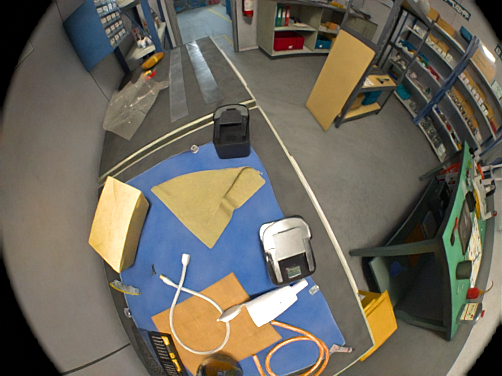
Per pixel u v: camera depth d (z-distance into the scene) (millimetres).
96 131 340
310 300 249
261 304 211
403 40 1301
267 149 365
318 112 1447
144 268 251
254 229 299
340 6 1429
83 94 244
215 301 240
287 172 346
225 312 215
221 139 305
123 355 117
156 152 355
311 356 197
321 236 298
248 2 1237
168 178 329
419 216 941
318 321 231
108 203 234
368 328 216
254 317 196
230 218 302
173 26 1205
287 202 322
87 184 268
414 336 324
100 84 347
